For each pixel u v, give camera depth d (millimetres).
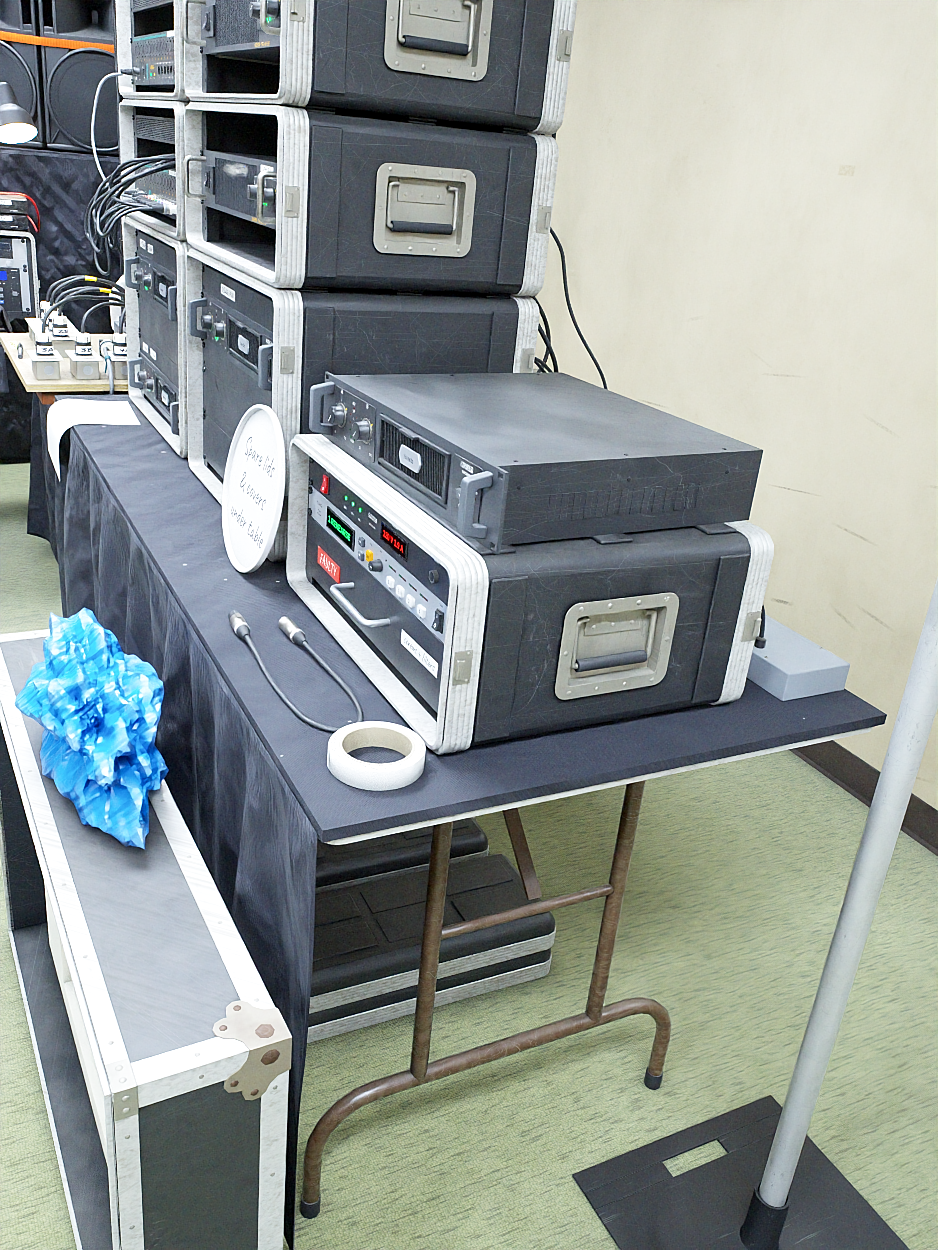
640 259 3284
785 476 2838
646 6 3132
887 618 2586
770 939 2189
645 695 1274
